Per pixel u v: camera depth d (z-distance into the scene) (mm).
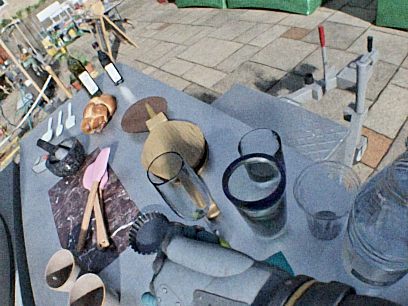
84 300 426
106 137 846
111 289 417
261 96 1161
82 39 7704
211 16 4304
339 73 1423
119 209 602
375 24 2474
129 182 655
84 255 543
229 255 160
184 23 4549
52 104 3612
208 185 559
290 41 2789
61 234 615
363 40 2344
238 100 1200
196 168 587
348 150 1076
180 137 636
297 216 439
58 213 675
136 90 998
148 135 761
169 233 193
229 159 587
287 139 941
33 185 834
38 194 782
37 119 4213
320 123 932
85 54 5946
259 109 1107
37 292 511
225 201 516
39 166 850
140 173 663
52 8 7127
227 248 167
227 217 490
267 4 3517
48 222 668
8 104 6315
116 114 927
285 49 2704
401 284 294
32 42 8929
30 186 838
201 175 585
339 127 886
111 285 470
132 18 6713
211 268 157
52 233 631
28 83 4303
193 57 3347
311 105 2000
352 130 1136
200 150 581
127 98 981
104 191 665
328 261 366
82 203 666
